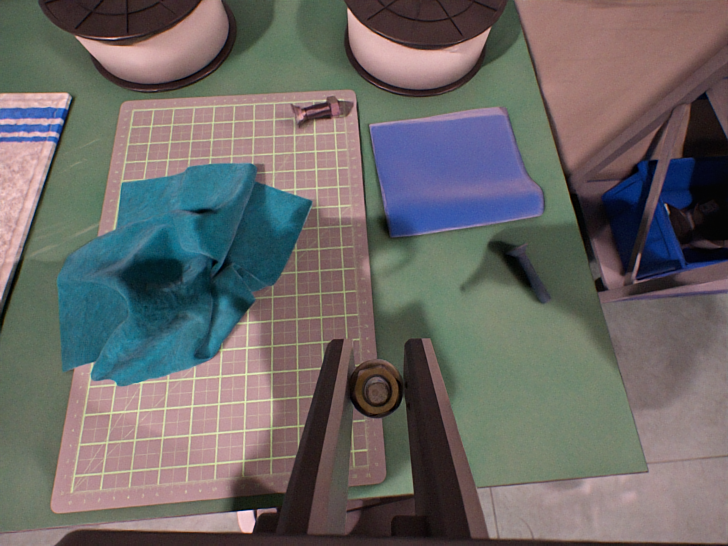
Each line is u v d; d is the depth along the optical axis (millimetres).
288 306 296
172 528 957
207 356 275
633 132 852
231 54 386
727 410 1070
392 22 316
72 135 350
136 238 296
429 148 345
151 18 313
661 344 1129
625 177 1189
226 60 383
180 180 325
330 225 319
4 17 399
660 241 913
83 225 320
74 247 314
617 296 943
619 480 1007
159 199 323
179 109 357
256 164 338
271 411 270
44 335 289
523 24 576
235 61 383
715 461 1026
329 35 397
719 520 980
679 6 566
